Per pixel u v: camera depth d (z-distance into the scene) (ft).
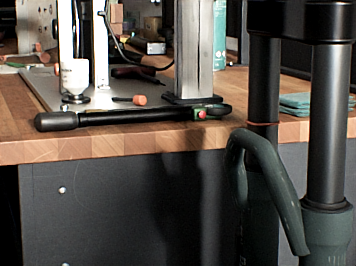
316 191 1.909
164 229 3.106
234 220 3.209
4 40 7.484
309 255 1.941
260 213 2.321
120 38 7.047
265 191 2.291
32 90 3.972
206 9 3.290
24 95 3.851
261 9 2.130
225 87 4.140
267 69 2.231
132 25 8.983
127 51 5.513
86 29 4.133
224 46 4.899
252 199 2.306
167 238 3.120
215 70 4.880
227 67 5.110
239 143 2.099
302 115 3.215
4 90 4.029
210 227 3.177
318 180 1.899
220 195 3.159
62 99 3.388
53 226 2.940
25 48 5.928
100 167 2.952
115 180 2.985
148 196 3.049
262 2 2.122
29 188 2.871
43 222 2.922
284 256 3.336
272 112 2.268
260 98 2.254
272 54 2.224
